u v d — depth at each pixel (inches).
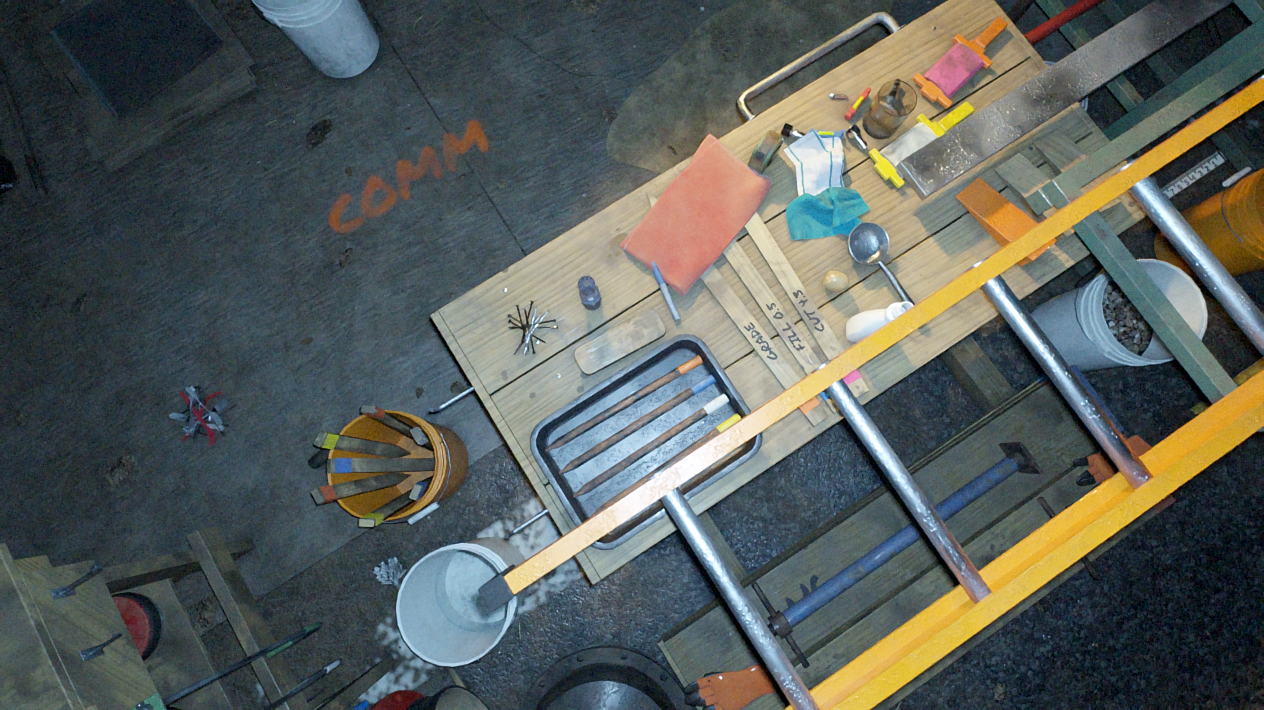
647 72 86.63
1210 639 74.68
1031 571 33.24
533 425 47.44
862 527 69.05
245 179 84.14
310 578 75.88
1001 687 73.72
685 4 88.31
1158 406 79.16
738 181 50.14
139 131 81.26
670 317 48.78
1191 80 57.49
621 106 85.76
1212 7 49.47
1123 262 39.25
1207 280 37.38
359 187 83.95
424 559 62.48
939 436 78.58
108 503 77.32
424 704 59.46
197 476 77.84
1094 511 36.49
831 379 34.90
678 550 76.38
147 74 81.83
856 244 49.37
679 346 47.77
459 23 87.85
